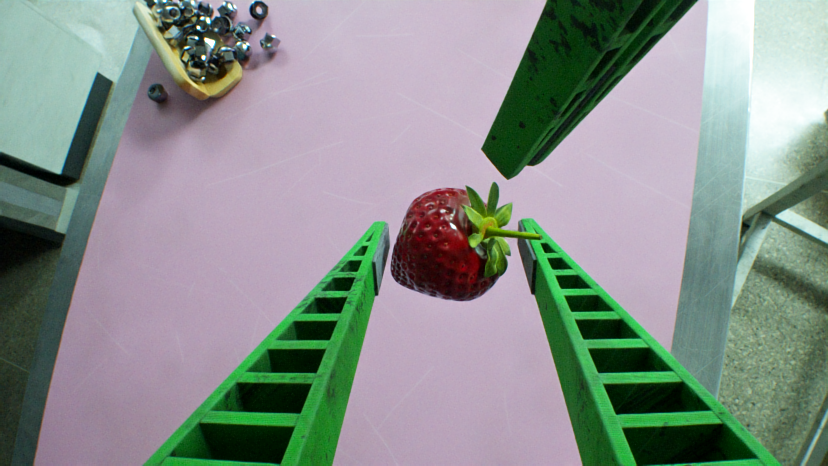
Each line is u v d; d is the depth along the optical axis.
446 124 0.520
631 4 0.066
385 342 0.488
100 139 0.626
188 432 0.075
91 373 0.556
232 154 0.570
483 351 0.466
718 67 0.473
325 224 0.527
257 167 0.559
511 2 0.532
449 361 0.471
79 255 0.596
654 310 0.441
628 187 0.467
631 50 0.086
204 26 0.602
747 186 1.260
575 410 0.091
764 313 1.192
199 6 0.589
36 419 0.566
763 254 1.220
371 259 0.135
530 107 0.094
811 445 0.994
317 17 0.583
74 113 1.656
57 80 1.559
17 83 1.419
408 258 0.144
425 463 0.458
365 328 0.124
